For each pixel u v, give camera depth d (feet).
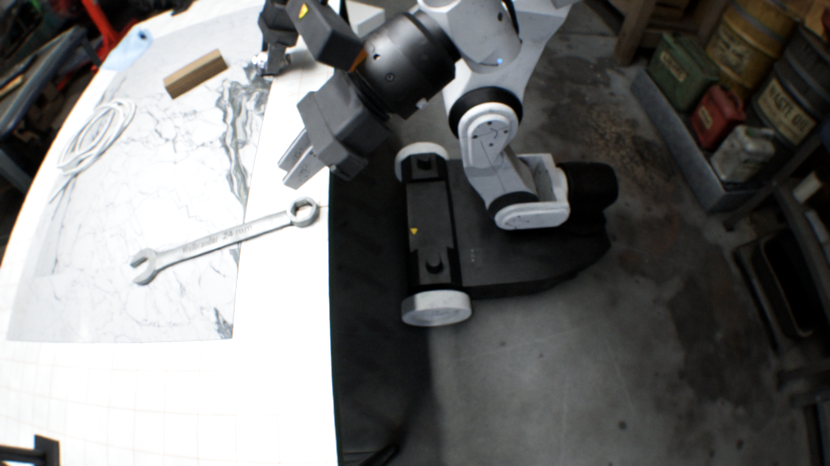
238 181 1.469
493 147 2.096
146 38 2.450
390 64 0.922
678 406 2.868
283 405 1.025
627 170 4.321
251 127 1.639
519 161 2.918
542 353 3.278
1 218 2.626
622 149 4.507
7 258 1.366
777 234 3.152
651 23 4.898
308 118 1.083
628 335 3.288
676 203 4.039
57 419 0.947
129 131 1.751
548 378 3.156
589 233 3.193
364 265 3.830
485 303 3.562
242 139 1.601
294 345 1.121
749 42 3.072
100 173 1.597
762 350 2.991
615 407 2.954
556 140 4.604
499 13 0.916
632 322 3.350
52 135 2.841
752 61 3.227
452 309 2.970
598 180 2.839
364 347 3.401
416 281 3.004
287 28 1.584
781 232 3.161
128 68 2.193
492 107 1.850
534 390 3.112
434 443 2.935
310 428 0.990
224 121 1.684
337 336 3.463
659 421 2.826
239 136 1.614
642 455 2.690
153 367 1.082
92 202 1.493
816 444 2.227
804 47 2.170
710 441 2.627
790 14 2.481
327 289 1.214
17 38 6.568
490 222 3.374
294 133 1.599
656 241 3.790
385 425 3.032
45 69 1.968
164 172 1.540
